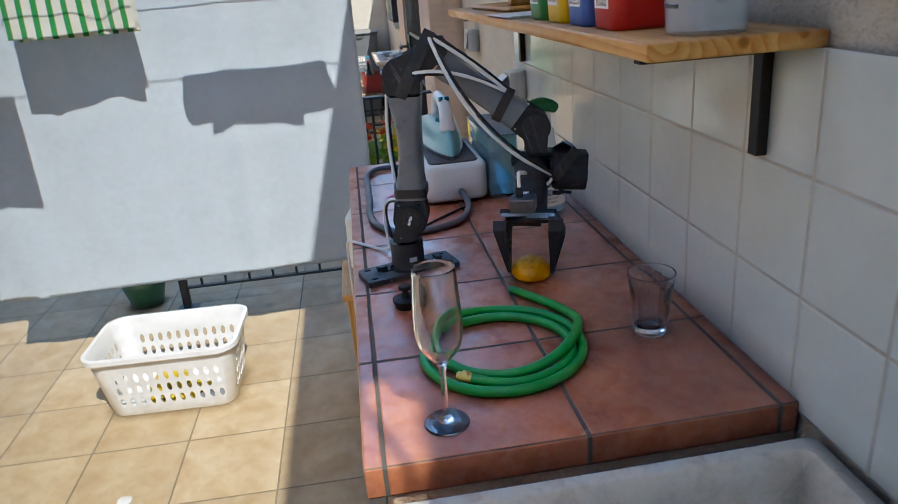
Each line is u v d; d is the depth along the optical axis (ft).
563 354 3.264
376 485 2.705
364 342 3.646
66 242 9.270
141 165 9.071
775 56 2.740
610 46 2.696
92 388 9.125
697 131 3.461
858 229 2.390
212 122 9.016
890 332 2.294
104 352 8.644
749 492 2.659
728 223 3.271
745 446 2.939
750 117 2.880
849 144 2.382
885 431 2.371
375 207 5.862
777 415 2.863
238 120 9.032
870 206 2.317
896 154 2.172
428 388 3.183
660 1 2.888
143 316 9.105
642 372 3.163
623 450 2.813
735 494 2.653
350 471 7.149
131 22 7.847
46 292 9.412
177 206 9.320
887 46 2.185
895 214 2.208
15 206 8.983
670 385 3.046
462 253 4.720
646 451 2.831
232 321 9.228
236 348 8.541
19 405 8.856
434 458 2.711
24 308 11.833
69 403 8.814
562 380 3.117
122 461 7.592
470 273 4.389
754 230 3.054
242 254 9.671
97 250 9.360
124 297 11.941
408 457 2.728
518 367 3.194
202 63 8.753
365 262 4.707
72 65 8.537
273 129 9.160
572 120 5.459
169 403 8.411
